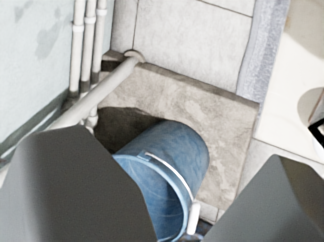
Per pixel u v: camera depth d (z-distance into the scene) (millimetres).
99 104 1678
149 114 1625
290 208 168
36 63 1313
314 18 433
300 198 168
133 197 141
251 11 1420
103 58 1601
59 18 1336
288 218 168
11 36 1189
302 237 163
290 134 485
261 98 1507
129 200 140
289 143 489
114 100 1650
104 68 1614
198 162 1530
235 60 1496
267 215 179
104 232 129
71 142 151
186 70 1565
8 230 143
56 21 1329
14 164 149
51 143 148
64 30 1375
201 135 1589
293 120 478
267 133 493
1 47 1170
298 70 457
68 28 1389
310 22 435
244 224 190
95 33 1487
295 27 442
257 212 185
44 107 1414
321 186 179
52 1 1284
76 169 143
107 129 1707
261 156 1594
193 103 1553
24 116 1343
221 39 1485
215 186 1648
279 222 171
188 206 1456
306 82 458
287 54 454
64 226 127
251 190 193
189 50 1535
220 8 1449
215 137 1574
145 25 1552
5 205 151
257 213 185
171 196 1640
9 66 1220
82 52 1468
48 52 1344
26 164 142
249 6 1416
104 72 1621
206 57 1525
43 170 139
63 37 1382
